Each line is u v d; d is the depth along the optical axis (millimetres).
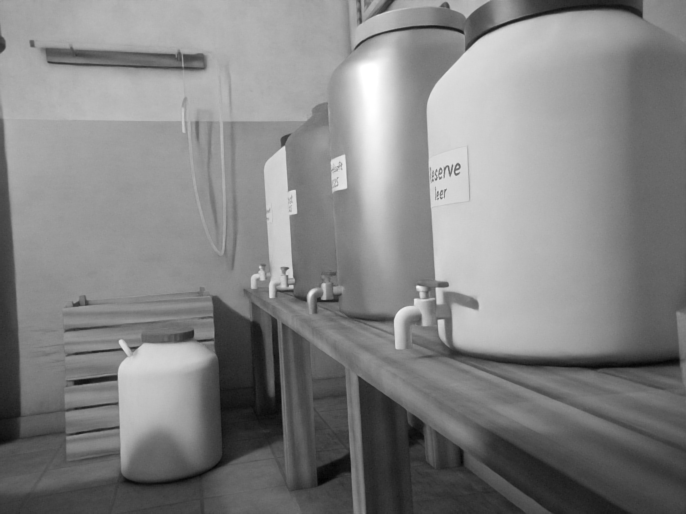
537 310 755
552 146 743
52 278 2591
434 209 894
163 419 1908
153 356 1949
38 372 2579
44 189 2587
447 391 661
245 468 1991
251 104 2776
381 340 1025
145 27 2679
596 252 735
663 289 745
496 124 774
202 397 1966
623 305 735
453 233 837
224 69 2750
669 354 750
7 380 2555
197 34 2726
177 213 2701
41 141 2586
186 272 2708
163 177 2689
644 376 698
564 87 739
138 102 2669
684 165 765
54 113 2598
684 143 766
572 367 755
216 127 2741
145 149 2674
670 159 752
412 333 1084
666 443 498
